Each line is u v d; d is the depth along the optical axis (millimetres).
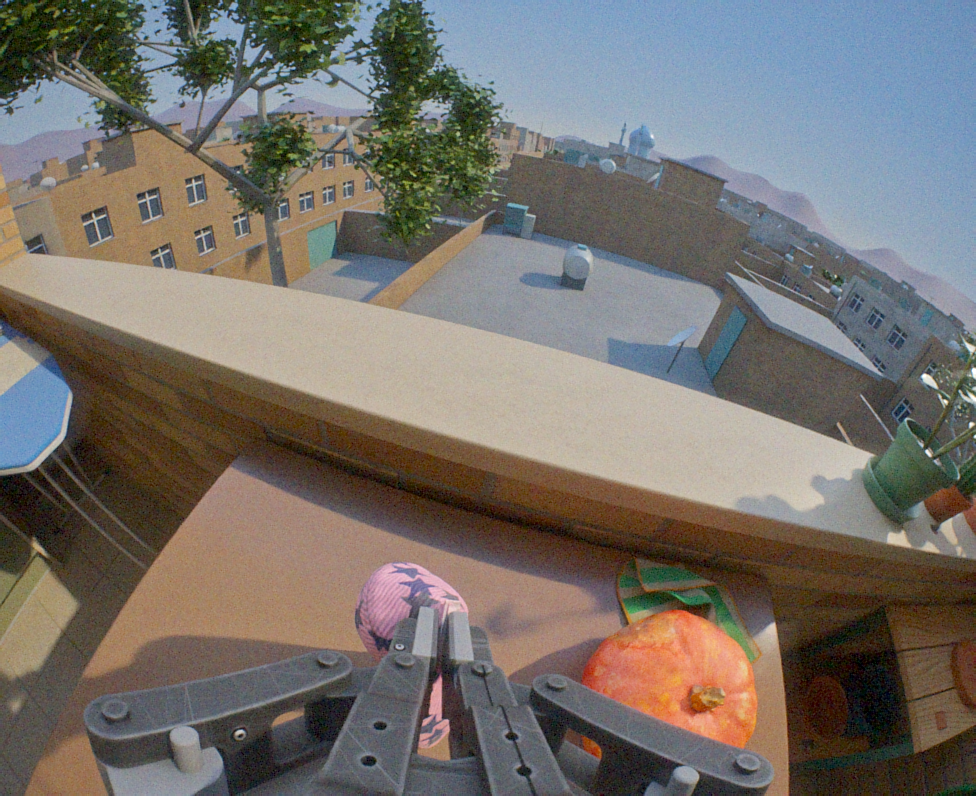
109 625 721
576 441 378
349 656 282
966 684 236
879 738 483
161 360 415
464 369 442
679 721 193
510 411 398
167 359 409
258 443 447
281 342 430
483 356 469
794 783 612
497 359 469
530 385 438
